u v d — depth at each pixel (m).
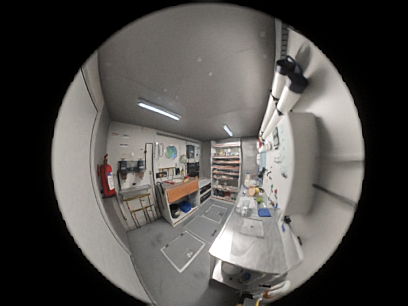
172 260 0.377
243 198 0.735
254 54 0.136
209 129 1.507
